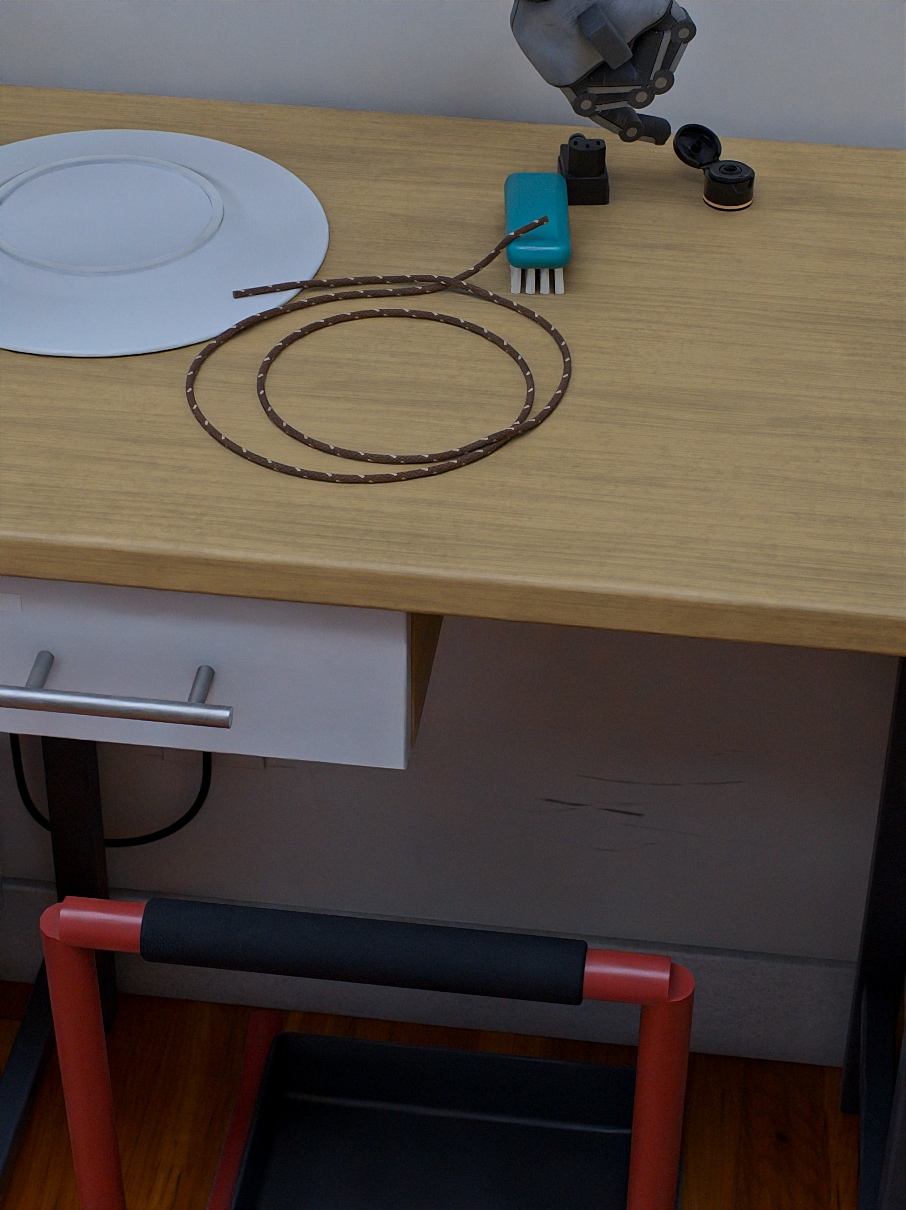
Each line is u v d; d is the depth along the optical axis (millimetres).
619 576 1433
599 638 2098
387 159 1784
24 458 1511
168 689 1523
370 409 1553
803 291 1660
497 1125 2230
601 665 2113
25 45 1861
